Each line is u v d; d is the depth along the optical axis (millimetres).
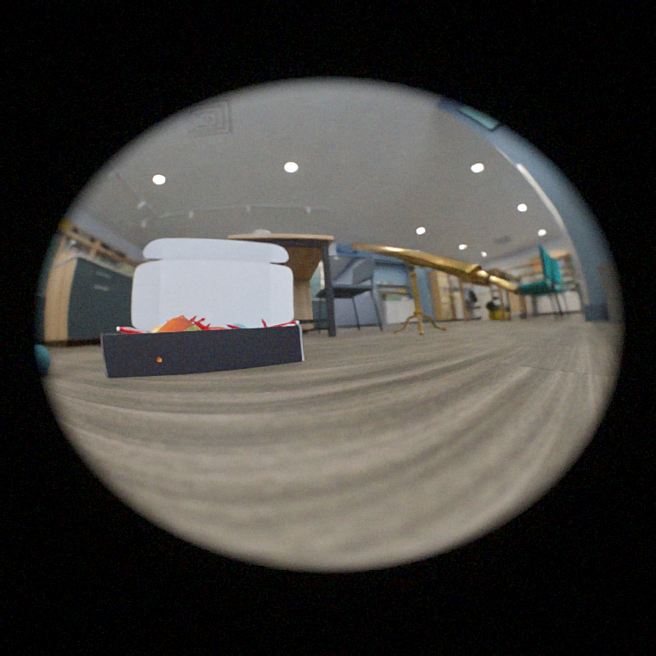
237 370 229
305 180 1889
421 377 155
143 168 742
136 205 1322
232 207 2252
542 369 95
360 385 153
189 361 198
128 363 147
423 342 425
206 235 2969
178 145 678
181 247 339
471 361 180
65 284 396
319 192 2207
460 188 1759
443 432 63
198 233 2806
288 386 160
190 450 51
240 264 438
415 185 1921
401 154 1301
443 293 4904
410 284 5814
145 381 141
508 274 1513
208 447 57
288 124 830
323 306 3672
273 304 489
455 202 2172
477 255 4551
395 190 2113
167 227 2246
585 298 308
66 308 414
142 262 2562
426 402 100
